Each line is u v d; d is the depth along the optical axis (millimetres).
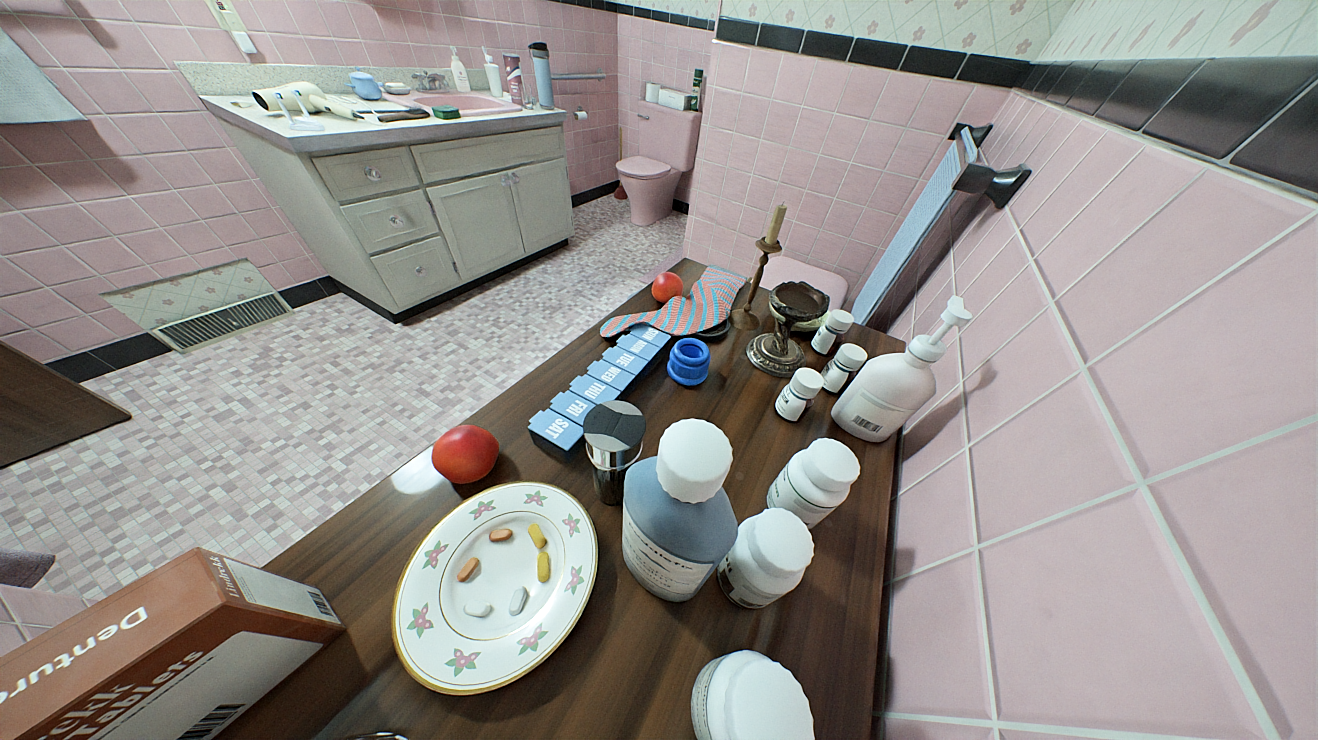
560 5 2193
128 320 1342
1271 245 181
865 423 416
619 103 2940
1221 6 322
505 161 1762
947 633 247
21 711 149
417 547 276
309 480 1166
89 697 155
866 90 1007
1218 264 200
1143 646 151
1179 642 142
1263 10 275
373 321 1724
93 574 946
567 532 299
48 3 1015
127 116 1173
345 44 1498
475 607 260
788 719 174
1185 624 143
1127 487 186
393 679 240
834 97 1049
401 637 239
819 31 987
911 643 275
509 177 1817
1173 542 158
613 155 3161
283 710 226
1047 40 823
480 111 1610
